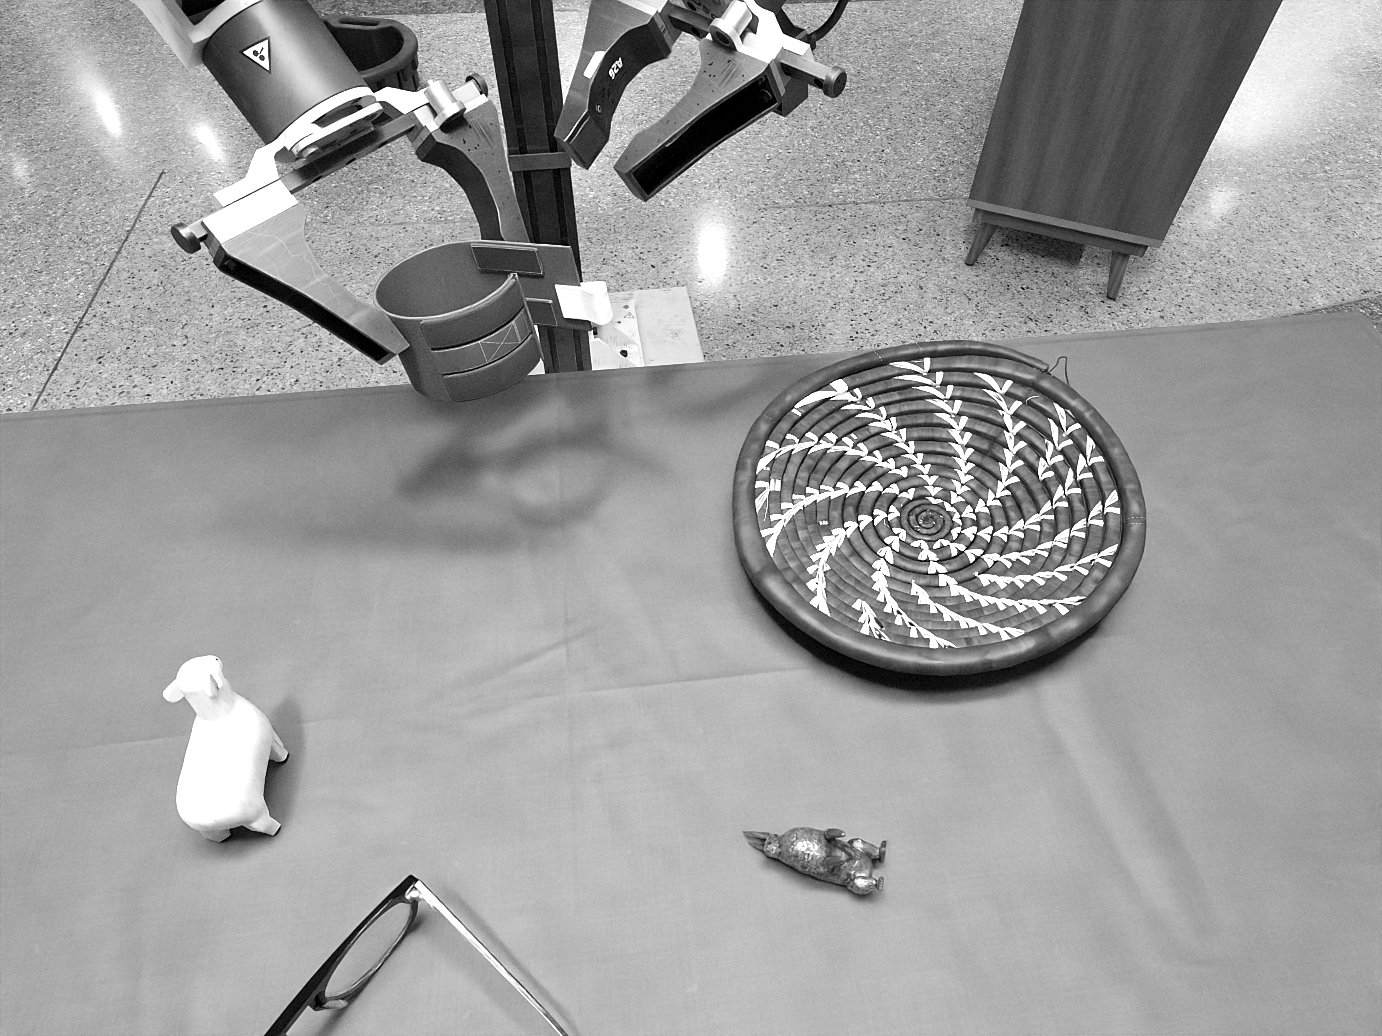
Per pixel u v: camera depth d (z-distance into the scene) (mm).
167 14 372
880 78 2741
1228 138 2513
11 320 1939
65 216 2202
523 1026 409
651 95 2655
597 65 445
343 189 2299
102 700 514
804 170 2384
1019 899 448
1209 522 608
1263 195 2319
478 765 490
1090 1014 415
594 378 698
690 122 417
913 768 492
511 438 654
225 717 437
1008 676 530
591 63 447
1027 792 484
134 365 1849
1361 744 504
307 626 548
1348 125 2565
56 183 2300
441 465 636
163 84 2662
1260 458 648
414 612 555
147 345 1891
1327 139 2512
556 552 586
